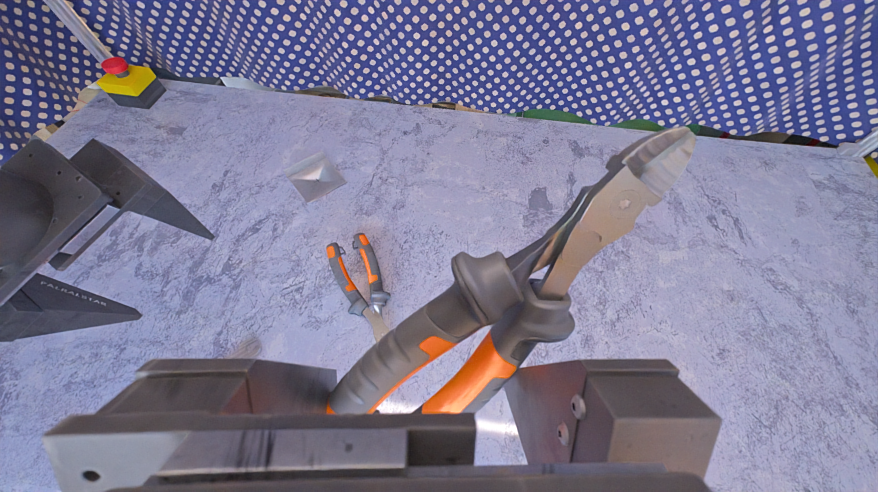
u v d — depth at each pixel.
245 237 0.572
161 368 0.082
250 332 0.489
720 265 0.555
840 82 0.628
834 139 0.700
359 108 0.750
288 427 0.066
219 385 0.080
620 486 0.057
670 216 0.605
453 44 0.655
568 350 0.482
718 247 0.573
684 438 0.078
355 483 0.056
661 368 0.090
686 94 0.665
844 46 0.575
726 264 0.556
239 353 0.467
